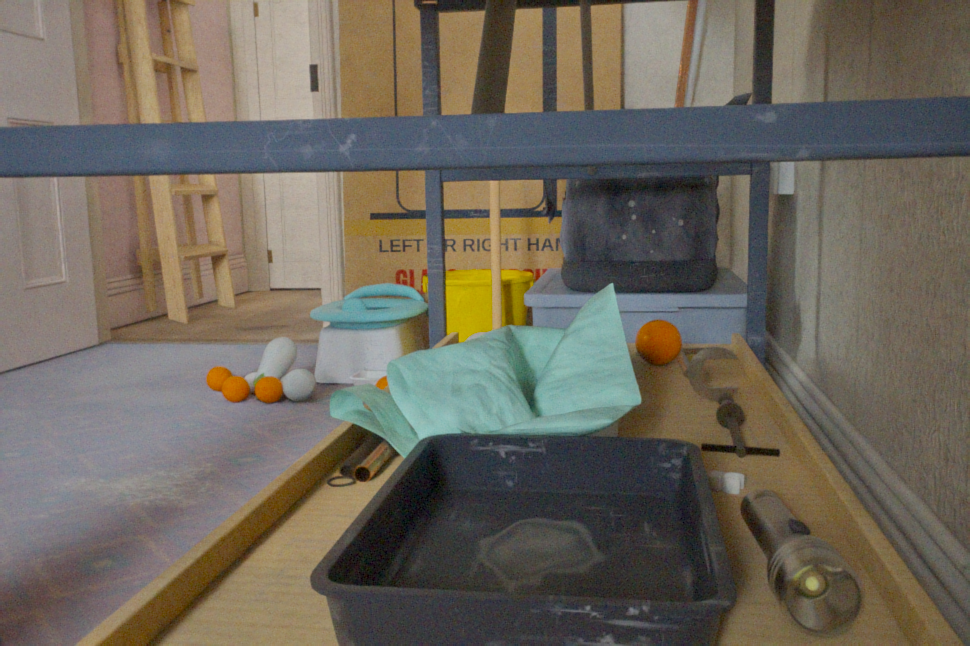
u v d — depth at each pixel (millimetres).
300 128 357
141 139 368
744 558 620
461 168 352
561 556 617
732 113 332
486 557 618
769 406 1000
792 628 523
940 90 852
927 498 884
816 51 1420
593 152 341
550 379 902
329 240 2800
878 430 1055
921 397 901
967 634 726
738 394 1091
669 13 2575
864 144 327
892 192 1002
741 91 2382
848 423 1182
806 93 1497
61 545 1312
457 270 2550
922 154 325
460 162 350
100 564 1242
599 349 909
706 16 2562
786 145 331
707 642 463
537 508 709
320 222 2801
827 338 1327
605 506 711
